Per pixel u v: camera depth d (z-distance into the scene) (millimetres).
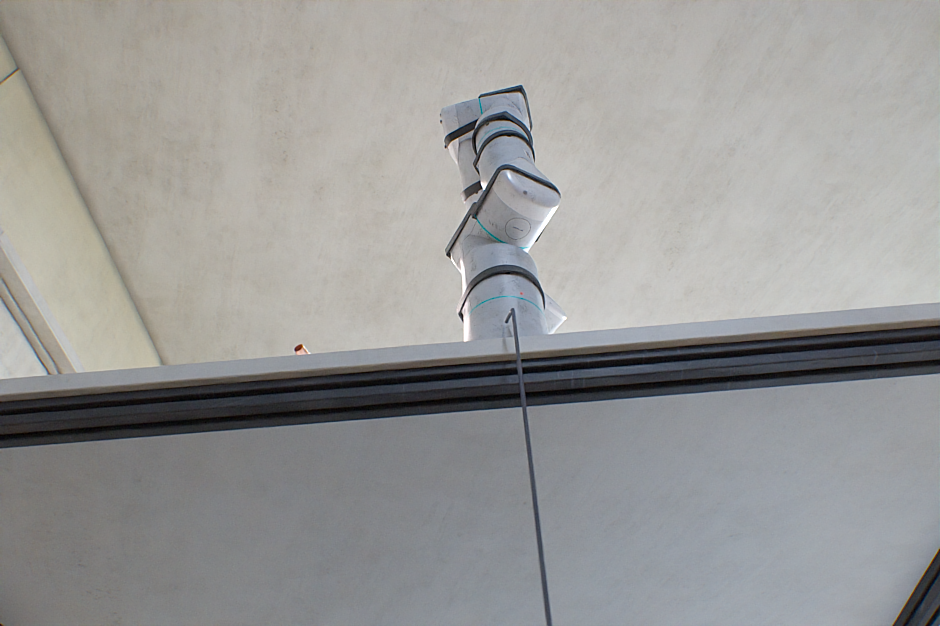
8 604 1238
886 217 2903
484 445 1010
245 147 2606
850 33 2418
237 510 1088
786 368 870
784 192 2810
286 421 899
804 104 2576
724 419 993
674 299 3142
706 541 1189
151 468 1017
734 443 1027
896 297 3180
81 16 2294
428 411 896
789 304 3184
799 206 2855
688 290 3112
